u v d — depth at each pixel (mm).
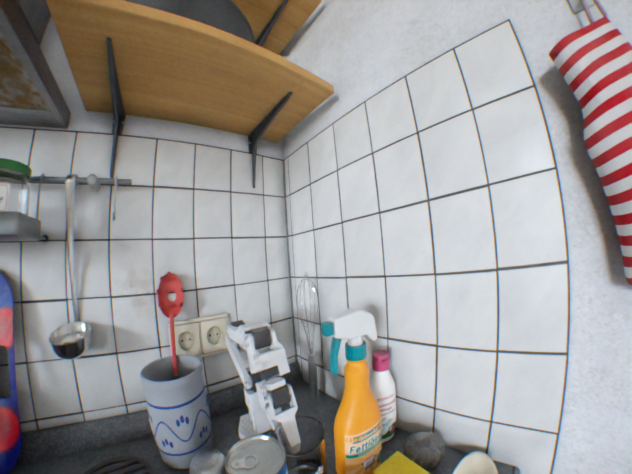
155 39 249
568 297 162
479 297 261
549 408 162
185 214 470
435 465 244
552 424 155
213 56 320
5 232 150
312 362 484
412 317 350
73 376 257
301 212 604
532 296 201
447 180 302
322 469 243
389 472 231
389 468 238
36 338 219
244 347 342
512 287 224
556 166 174
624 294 111
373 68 409
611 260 124
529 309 203
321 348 542
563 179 170
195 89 384
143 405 345
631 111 83
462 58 261
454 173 293
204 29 271
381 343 399
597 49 98
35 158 238
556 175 174
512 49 198
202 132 516
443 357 301
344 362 477
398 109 365
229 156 558
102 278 330
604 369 119
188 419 286
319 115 549
